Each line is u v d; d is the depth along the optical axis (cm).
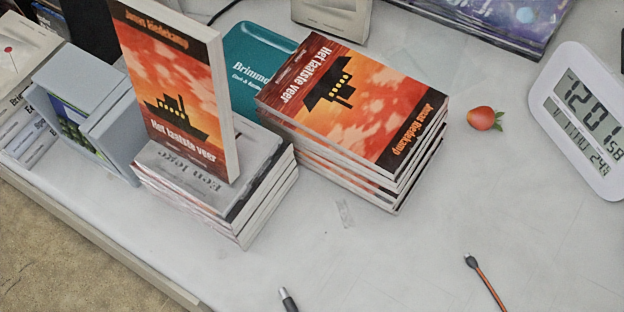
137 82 65.1
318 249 76.9
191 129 64.9
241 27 96.4
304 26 96.8
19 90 79.8
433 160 81.8
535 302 70.6
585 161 76.2
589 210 75.8
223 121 60.8
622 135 70.1
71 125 81.1
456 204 78.1
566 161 79.6
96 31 90.6
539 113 81.7
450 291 72.3
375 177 70.7
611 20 91.0
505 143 82.0
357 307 72.5
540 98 80.5
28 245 196.9
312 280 74.8
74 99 75.2
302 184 82.0
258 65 92.9
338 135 70.9
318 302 73.3
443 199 78.7
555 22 86.2
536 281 71.9
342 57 76.9
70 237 196.9
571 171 78.8
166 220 81.3
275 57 93.3
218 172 68.1
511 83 87.0
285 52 93.6
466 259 73.4
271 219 79.7
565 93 76.5
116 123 73.5
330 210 79.5
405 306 72.0
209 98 58.2
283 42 93.8
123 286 186.1
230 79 92.0
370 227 77.7
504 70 88.3
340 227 78.1
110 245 139.6
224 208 69.0
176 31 53.8
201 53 53.7
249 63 93.3
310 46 78.4
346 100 73.4
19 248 196.7
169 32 54.6
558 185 78.0
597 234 74.1
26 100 78.7
